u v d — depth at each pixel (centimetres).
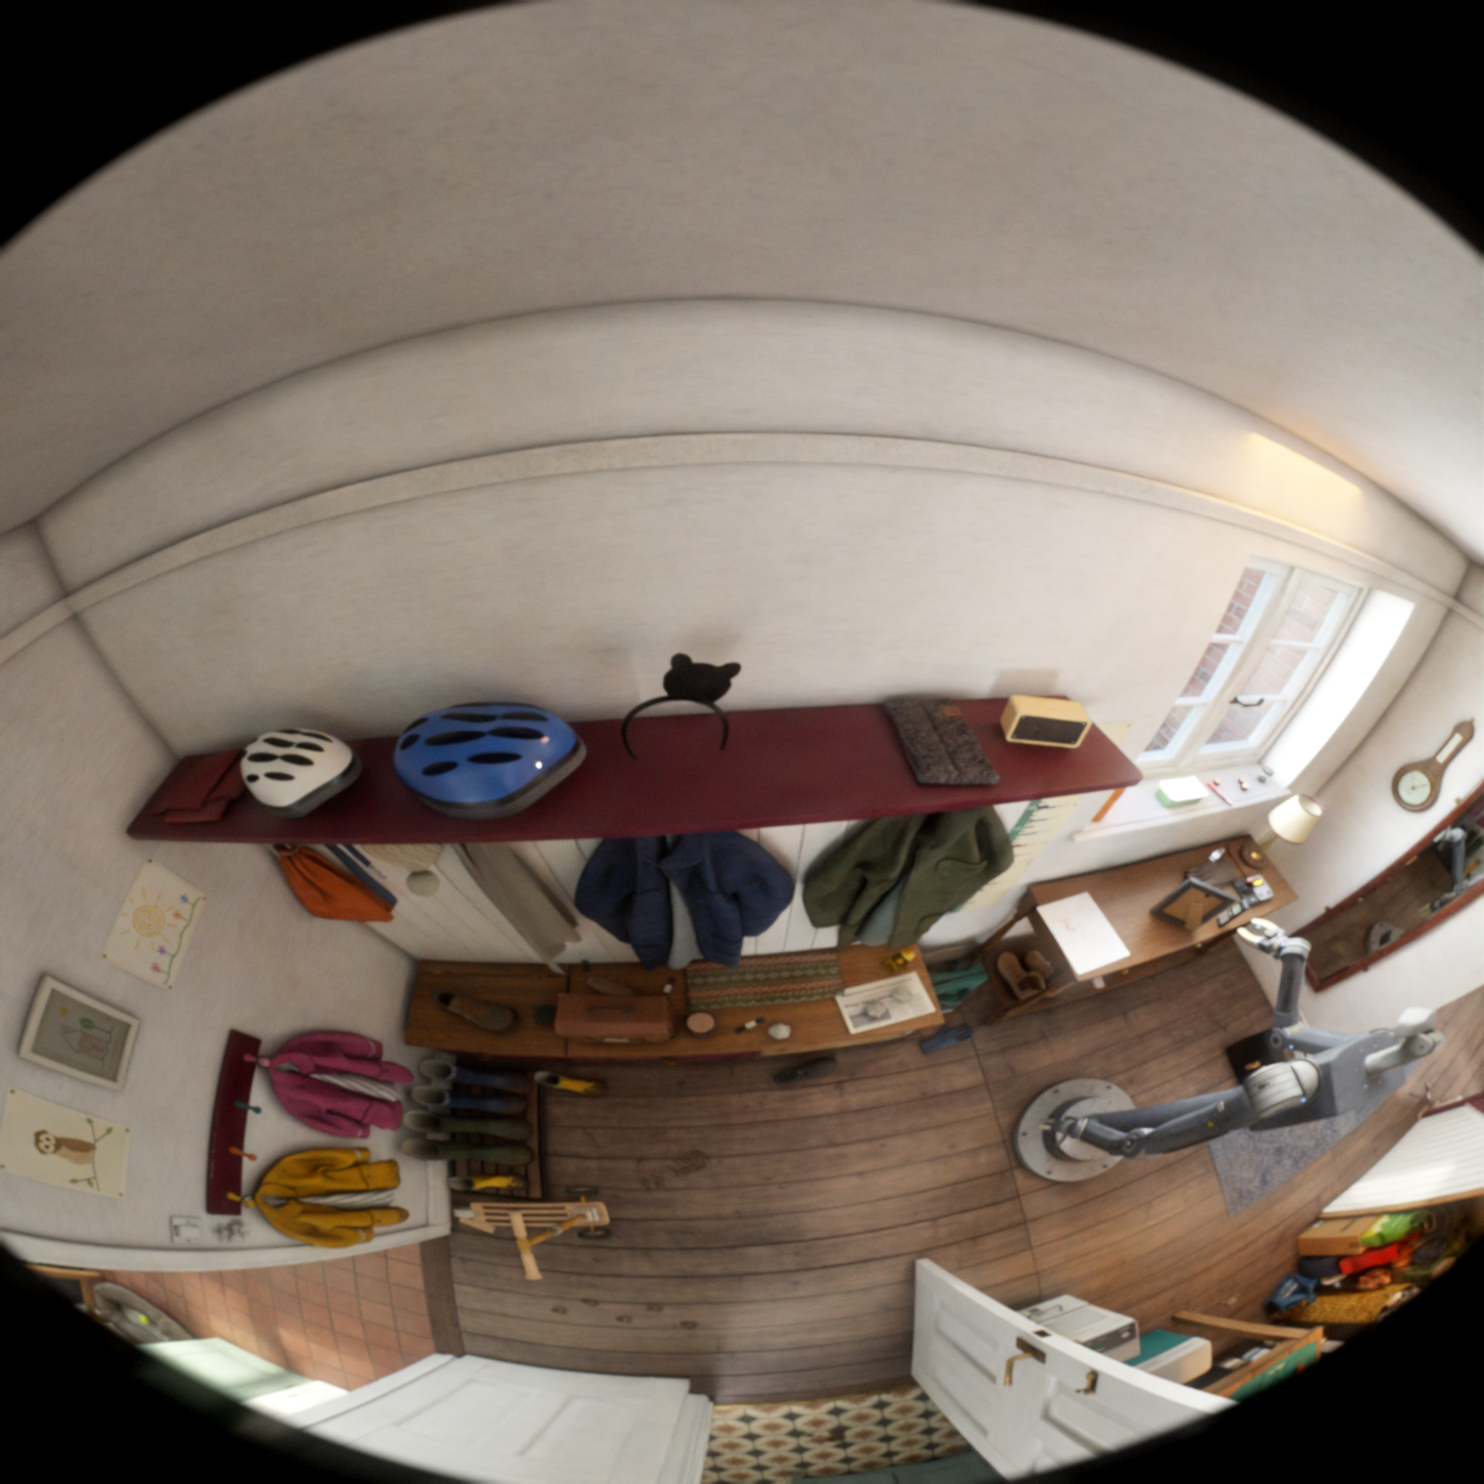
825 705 85.3
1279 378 22.5
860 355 43.5
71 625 45.9
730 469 54.6
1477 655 62.1
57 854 41.4
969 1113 141.5
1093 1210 90.6
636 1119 146.4
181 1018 57.2
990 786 68.2
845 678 81.3
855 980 157.5
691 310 38.1
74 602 43.3
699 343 41.6
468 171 6.5
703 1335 60.3
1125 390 44.1
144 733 67.6
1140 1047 151.3
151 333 8.7
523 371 41.6
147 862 63.8
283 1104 68.8
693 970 161.5
